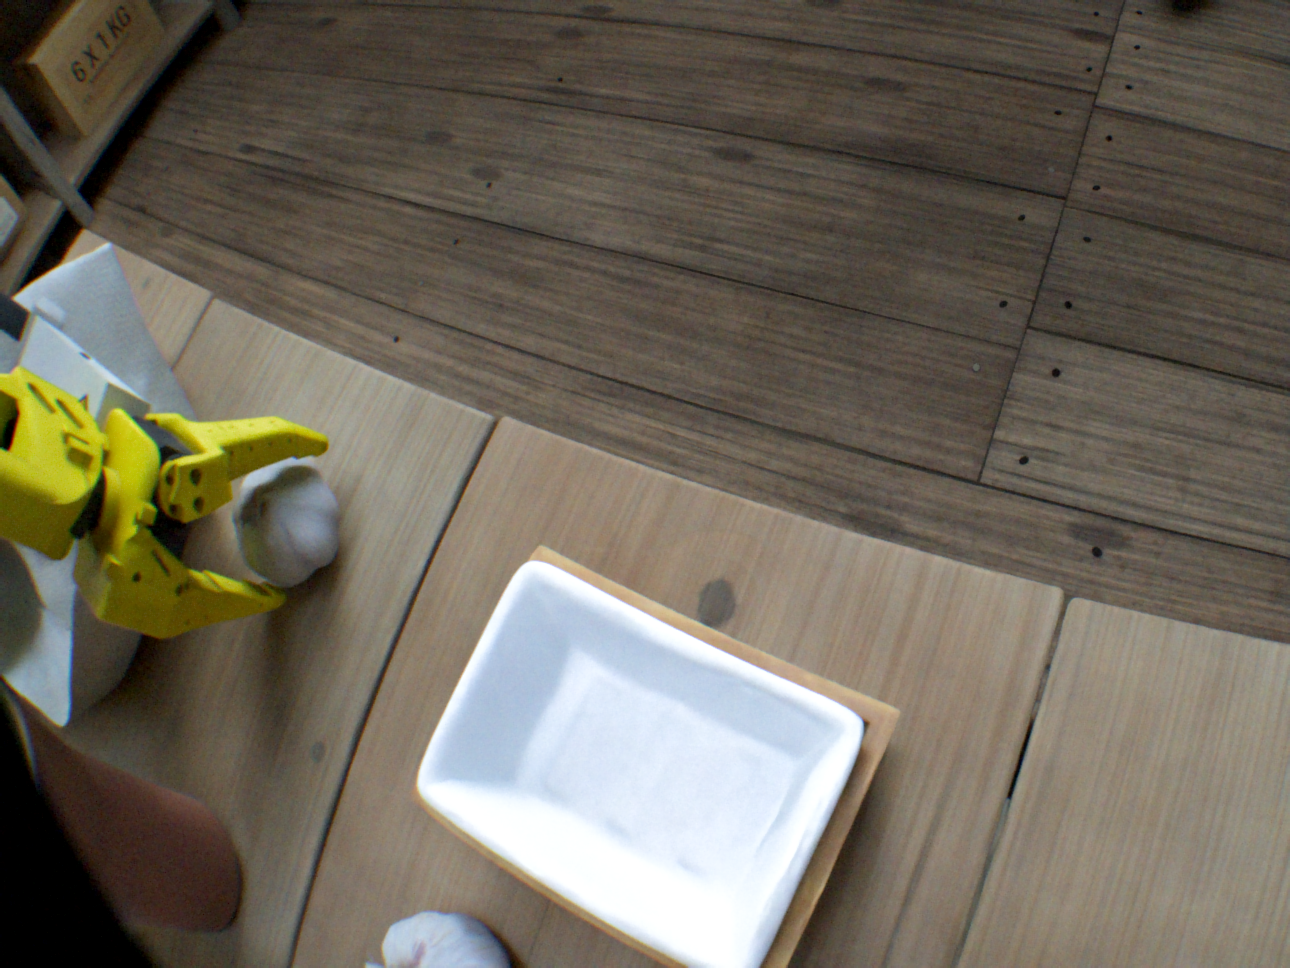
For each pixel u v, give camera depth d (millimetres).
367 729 263
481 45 1417
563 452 325
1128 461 994
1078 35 1359
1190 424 1015
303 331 1108
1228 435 1007
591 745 245
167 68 1530
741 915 209
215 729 254
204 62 1519
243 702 262
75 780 151
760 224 1177
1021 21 1379
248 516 255
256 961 203
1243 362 1056
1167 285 1116
